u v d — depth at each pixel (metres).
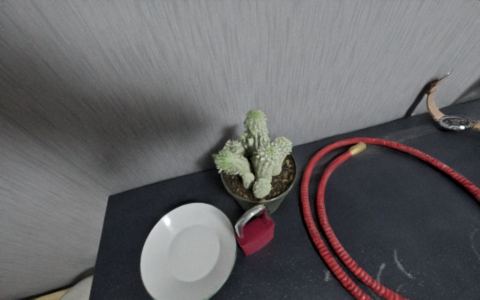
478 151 0.298
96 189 0.305
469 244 0.222
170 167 0.312
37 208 0.302
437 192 0.263
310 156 0.314
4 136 0.205
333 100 0.295
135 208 0.279
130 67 0.187
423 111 0.387
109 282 0.224
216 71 0.212
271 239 0.241
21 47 0.155
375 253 0.223
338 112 0.320
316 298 0.202
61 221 0.344
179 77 0.207
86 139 0.233
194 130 0.267
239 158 0.192
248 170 0.206
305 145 0.329
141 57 0.183
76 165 0.259
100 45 0.168
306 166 0.293
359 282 0.208
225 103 0.247
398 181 0.276
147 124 0.240
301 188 0.271
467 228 0.233
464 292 0.197
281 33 0.200
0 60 0.158
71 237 0.394
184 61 0.196
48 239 0.377
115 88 0.198
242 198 0.194
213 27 0.180
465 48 0.286
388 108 0.348
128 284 0.222
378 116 0.359
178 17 0.167
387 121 0.380
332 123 0.338
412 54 0.268
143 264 0.212
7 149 0.217
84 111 0.207
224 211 0.267
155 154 0.282
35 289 0.557
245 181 0.198
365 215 0.251
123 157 0.270
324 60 0.238
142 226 0.262
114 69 0.185
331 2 0.191
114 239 0.254
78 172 0.269
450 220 0.240
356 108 0.324
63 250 0.427
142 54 0.181
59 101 0.193
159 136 0.259
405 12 0.219
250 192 0.204
